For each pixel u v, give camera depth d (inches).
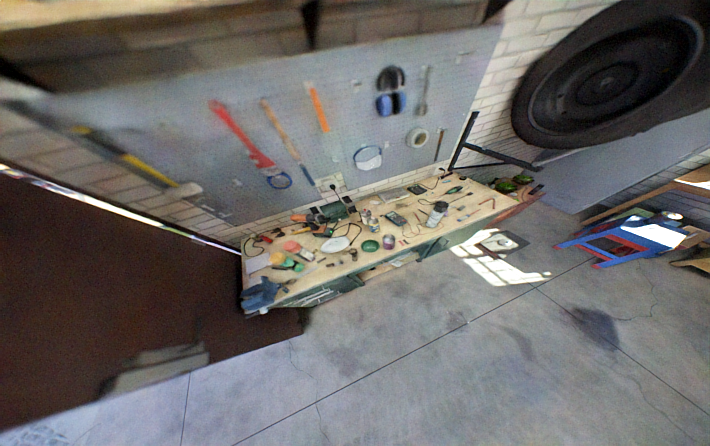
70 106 17.12
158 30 15.94
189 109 20.54
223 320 32.07
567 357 43.84
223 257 42.93
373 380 45.06
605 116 31.16
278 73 20.89
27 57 14.65
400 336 51.00
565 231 68.76
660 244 43.49
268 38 18.83
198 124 22.00
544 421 37.39
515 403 39.61
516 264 61.86
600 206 75.24
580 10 29.33
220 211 32.84
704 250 53.77
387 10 20.57
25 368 13.77
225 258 43.36
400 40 22.73
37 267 17.30
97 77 16.82
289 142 26.88
